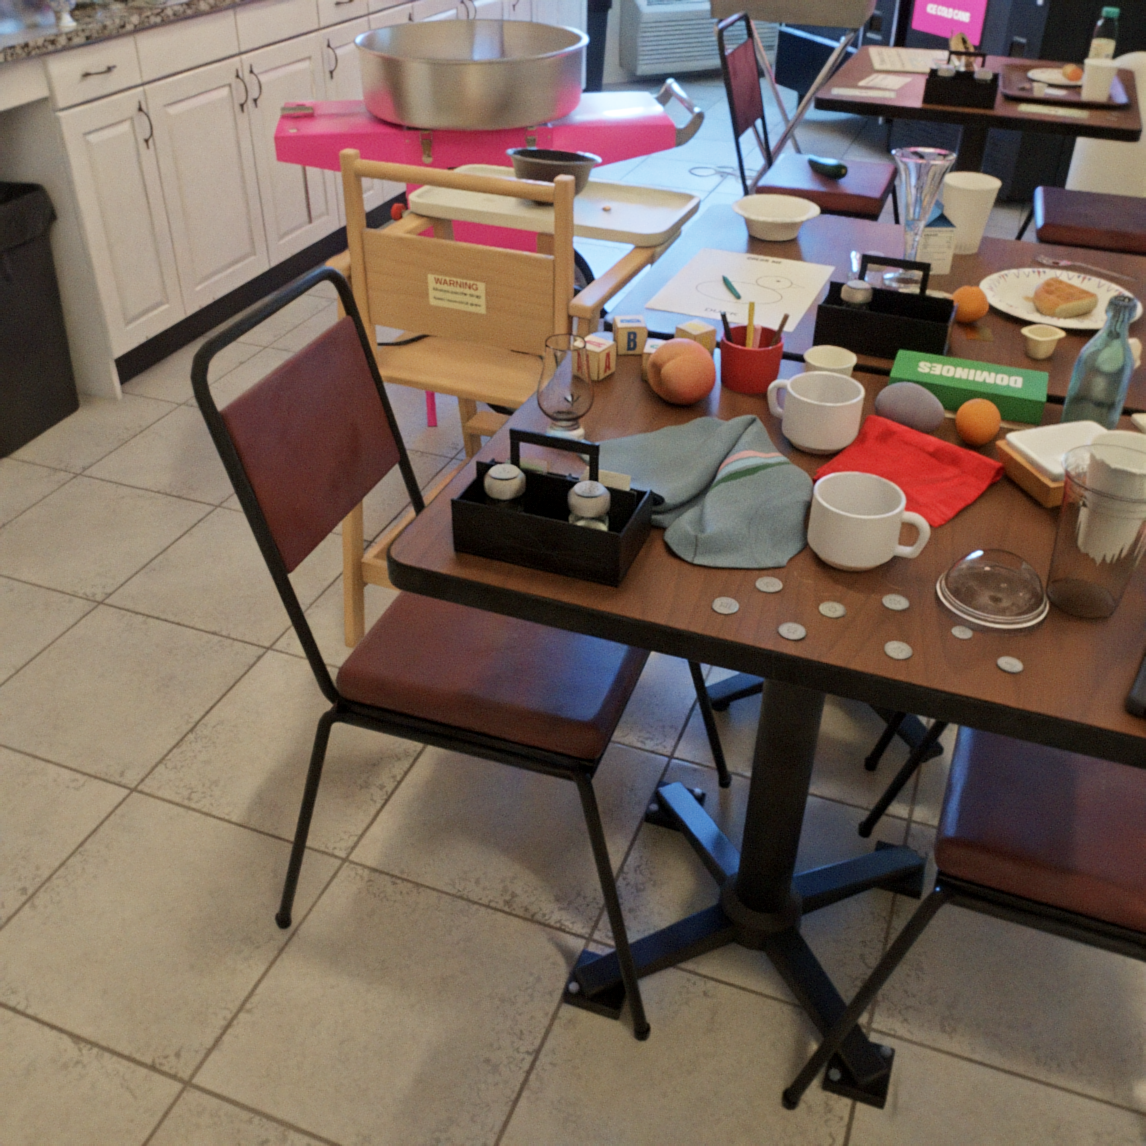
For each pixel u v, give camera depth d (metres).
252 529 1.339
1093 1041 1.500
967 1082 1.453
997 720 0.941
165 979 1.570
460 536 1.100
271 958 1.601
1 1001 1.537
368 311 1.880
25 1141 1.376
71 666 2.126
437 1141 1.385
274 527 1.360
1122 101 2.723
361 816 1.825
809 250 1.841
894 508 1.096
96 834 1.787
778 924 1.567
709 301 1.653
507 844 1.779
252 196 3.356
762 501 1.155
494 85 2.383
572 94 2.525
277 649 2.173
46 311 2.788
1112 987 1.569
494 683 1.390
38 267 2.728
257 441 1.336
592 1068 1.468
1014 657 0.985
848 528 1.053
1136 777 1.263
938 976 1.585
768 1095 1.438
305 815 1.515
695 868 1.743
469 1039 1.501
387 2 3.808
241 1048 1.485
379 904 1.681
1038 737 0.935
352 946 1.620
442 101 2.397
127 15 2.730
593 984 1.528
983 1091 1.442
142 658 2.147
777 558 1.102
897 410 1.285
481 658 1.429
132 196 2.893
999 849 1.178
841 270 1.767
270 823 1.810
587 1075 1.460
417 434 2.890
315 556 2.434
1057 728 0.924
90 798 1.850
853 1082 1.429
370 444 1.552
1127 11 4.164
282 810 1.834
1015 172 4.352
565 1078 1.456
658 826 1.813
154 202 2.972
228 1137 1.386
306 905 1.678
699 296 1.669
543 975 1.583
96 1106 1.416
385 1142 1.383
